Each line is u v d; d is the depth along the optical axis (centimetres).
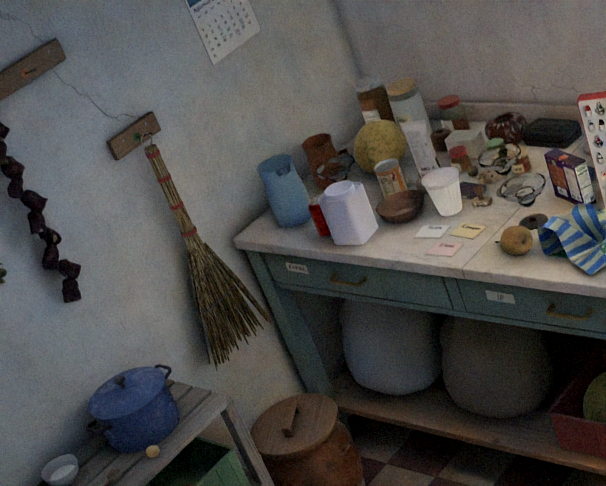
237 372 362.1
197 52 338.1
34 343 307.2
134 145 322.0
